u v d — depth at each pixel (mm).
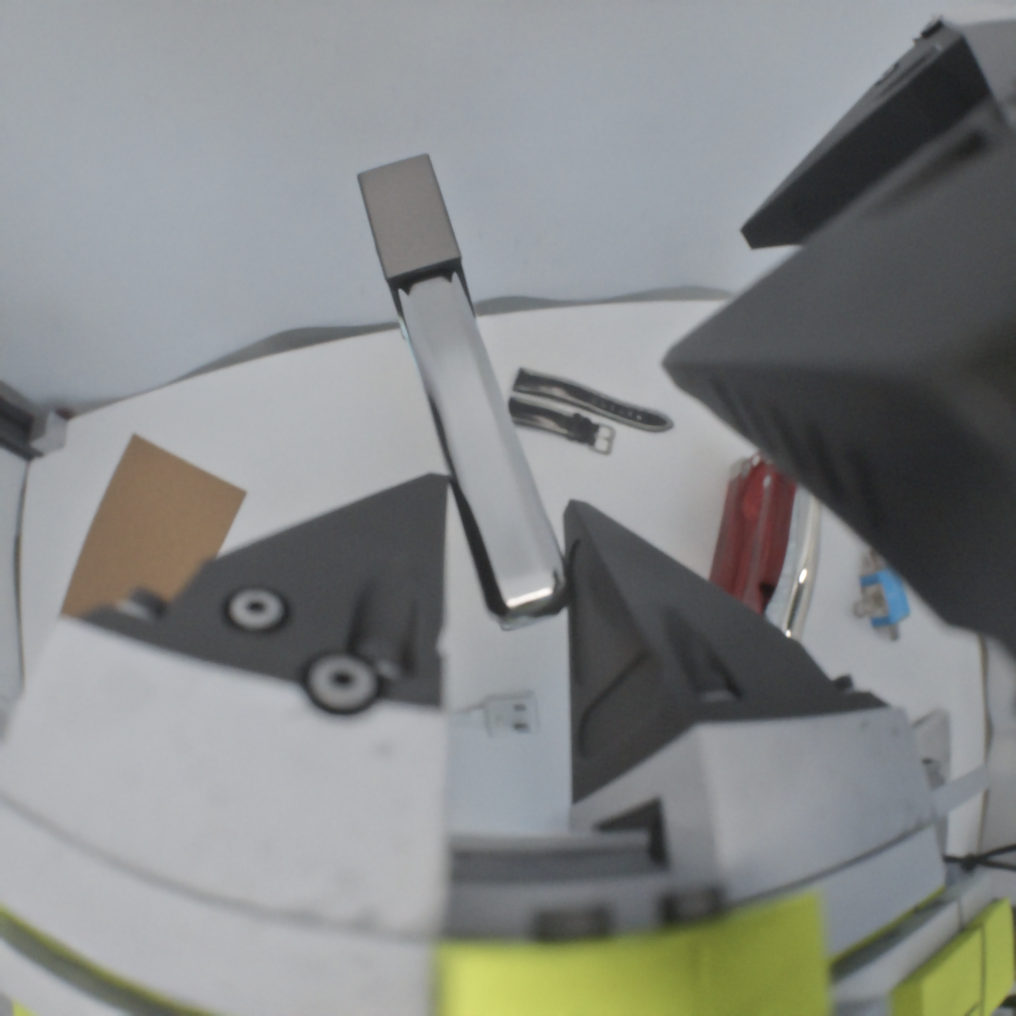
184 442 311
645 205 267
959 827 248
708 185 258
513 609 83
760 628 72
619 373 342
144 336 268
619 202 261
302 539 64
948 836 246
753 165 239
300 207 225
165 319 265
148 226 193
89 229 169
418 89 171
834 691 58
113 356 267
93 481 297
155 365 299
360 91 162
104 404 913
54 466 298
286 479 308
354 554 65
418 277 122
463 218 267
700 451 329
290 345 930
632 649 65
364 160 203
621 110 193
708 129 211
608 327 353
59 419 295
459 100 184
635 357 347
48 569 274
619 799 58
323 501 305
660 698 55
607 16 138
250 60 128
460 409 103
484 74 172
